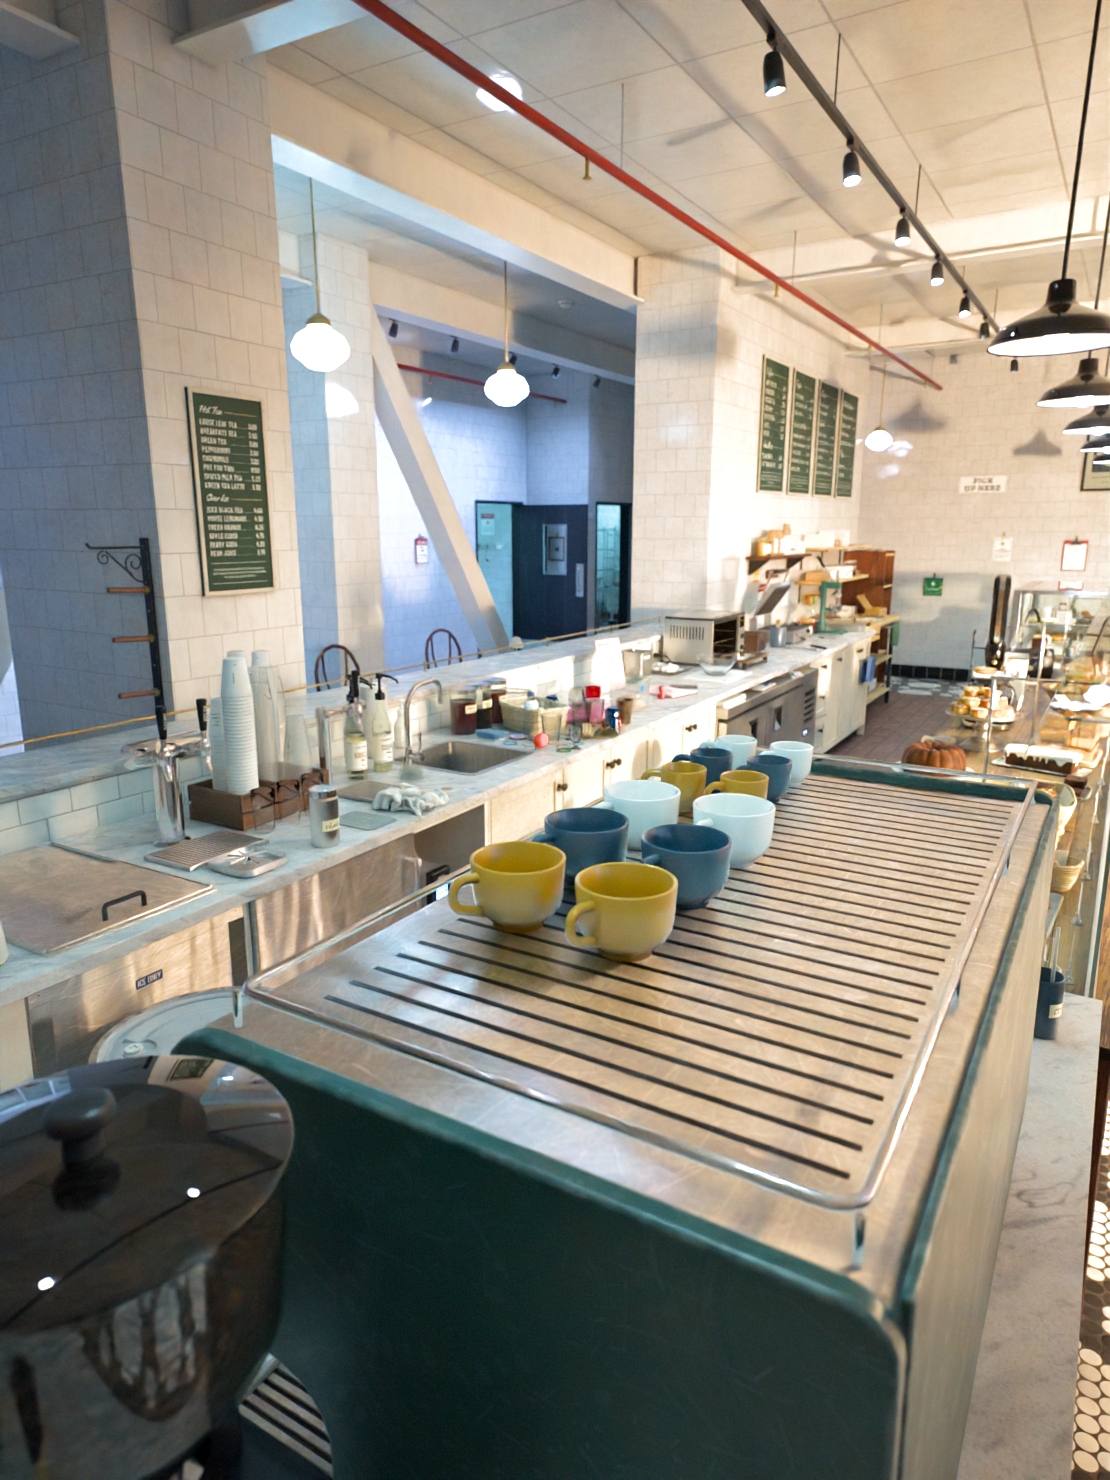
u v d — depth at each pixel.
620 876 0.887
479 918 0.926
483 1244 0.580
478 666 4.791
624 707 4.308
